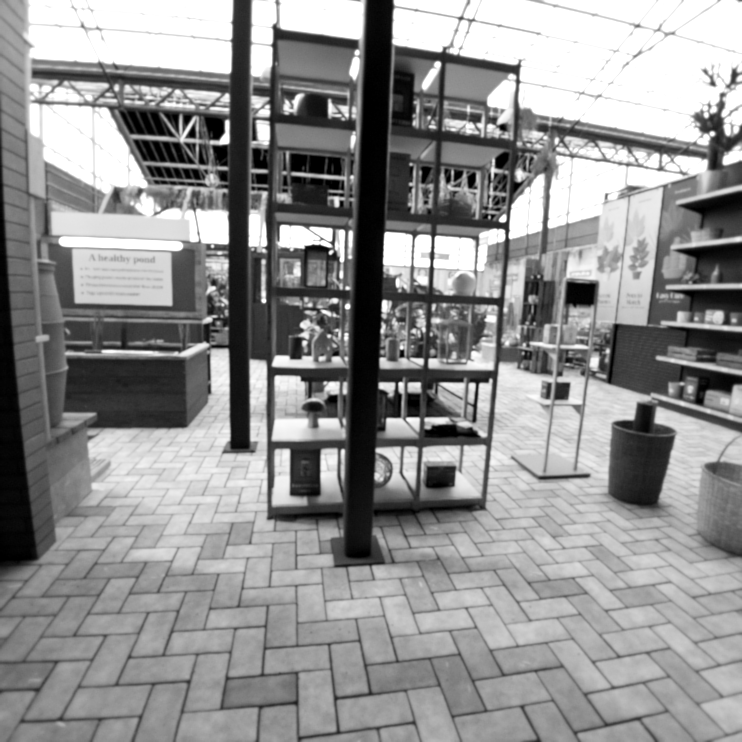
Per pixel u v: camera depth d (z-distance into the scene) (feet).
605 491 8.748
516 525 7.265
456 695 3.964
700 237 15.164
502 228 7.007
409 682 4.100
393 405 13.211
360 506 5.997
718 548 6.631
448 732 3.588
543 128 29.865
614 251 21.269
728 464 7.280
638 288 19.713
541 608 5.215
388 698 3.913
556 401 9.541
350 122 6.319
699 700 3.887
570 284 8.842
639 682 4.122
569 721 3.702
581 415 9.395
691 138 29.274
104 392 11.207
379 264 5.477
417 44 23.921
